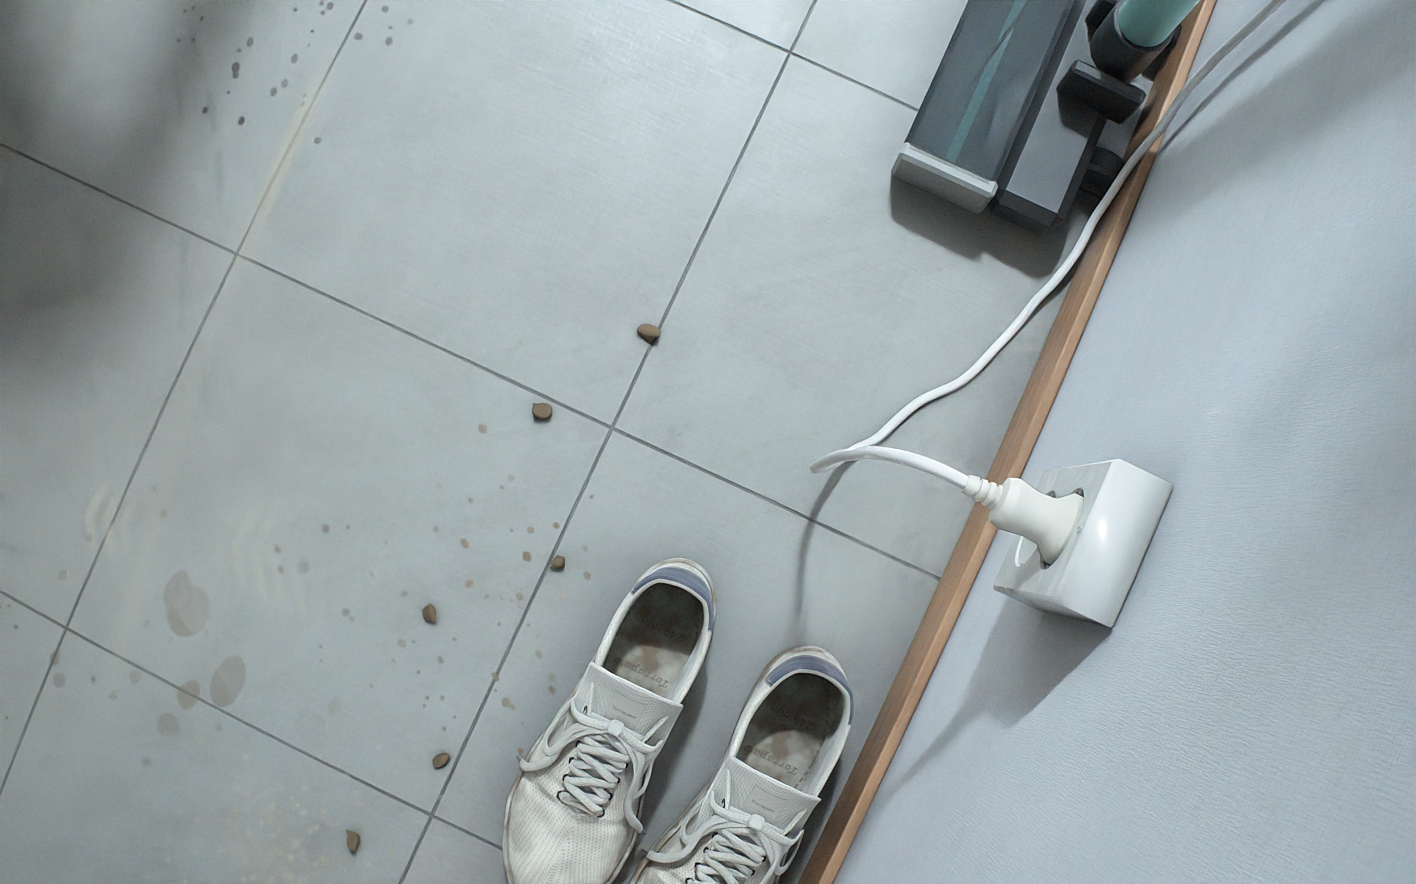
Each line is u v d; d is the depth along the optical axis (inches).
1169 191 31.04
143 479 36.02
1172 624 19.36
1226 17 32.42
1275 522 17.32
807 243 36.40
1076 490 23.47
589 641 35.76
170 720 35.62
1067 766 20.93
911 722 32.97
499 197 36.48
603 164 36.53
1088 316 33.71
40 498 35.99
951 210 36.46
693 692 35.68
